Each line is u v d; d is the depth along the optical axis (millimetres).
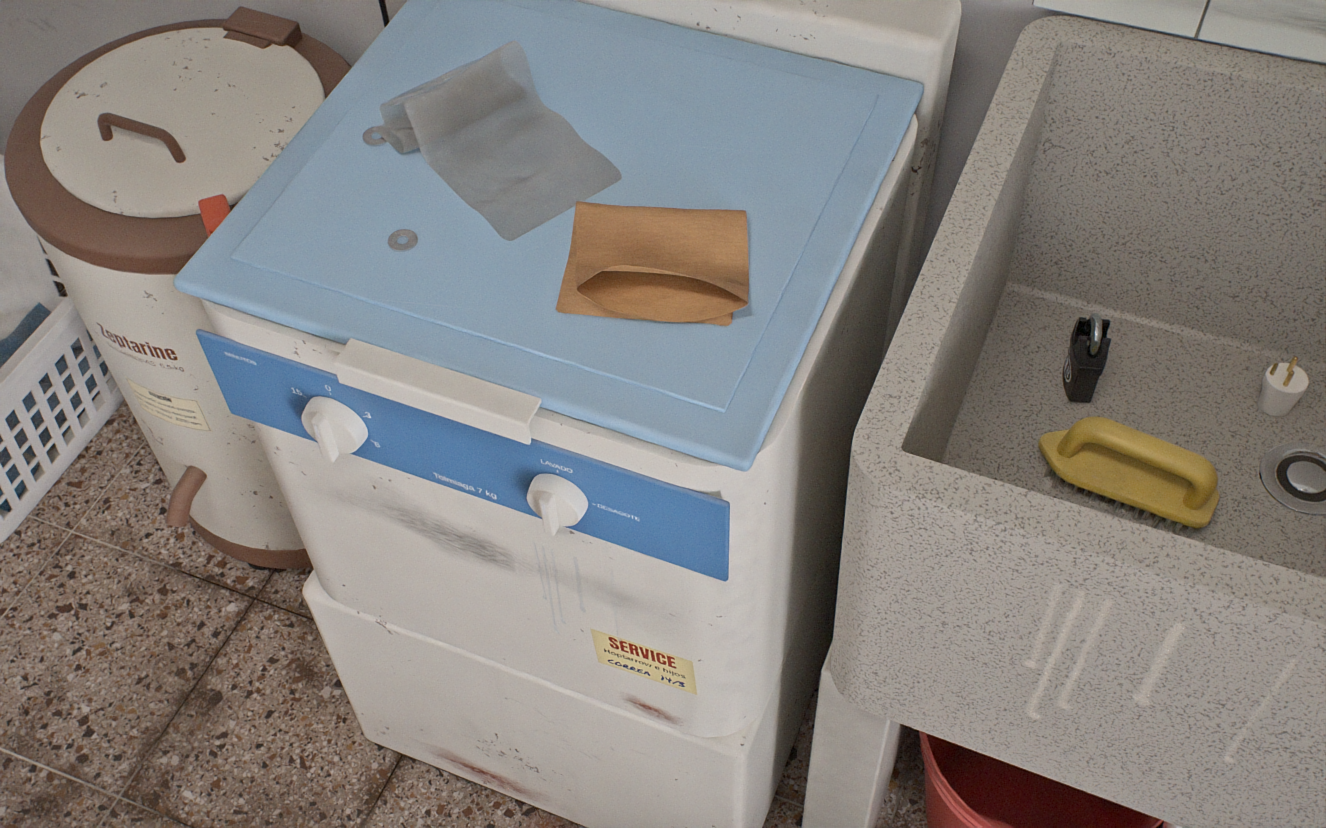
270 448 1242
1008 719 1142
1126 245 1391
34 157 1511
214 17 1742
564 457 1047
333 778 1760
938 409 1178
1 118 2098
